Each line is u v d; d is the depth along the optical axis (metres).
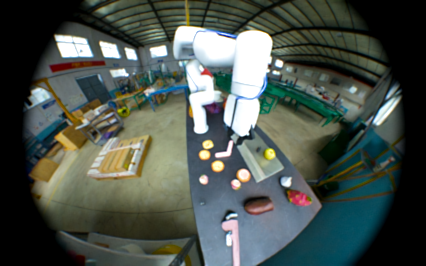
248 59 0.116
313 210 0.231
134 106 2.929
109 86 5.760
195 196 0.345
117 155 0.910
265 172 0.419
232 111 0.226
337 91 8.227
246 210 0.269
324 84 10.394
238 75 0.146
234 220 0.257
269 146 0.579
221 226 0.253
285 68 19.400
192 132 0.682
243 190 0.366
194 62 0.379
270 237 0.200
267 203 0.271
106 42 3.472
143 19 3.907
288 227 0.212
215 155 0.523
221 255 0.169
